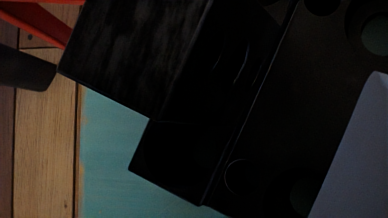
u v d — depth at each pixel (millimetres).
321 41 123
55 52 1030
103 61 84
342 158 64
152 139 134
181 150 146
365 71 119
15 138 1049
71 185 1002
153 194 155
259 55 115
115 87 83
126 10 83
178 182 135
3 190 1052
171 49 80
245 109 124
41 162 1026
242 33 98
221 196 128
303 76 124
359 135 59
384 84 54
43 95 1033
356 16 133
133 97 82
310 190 141
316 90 122
